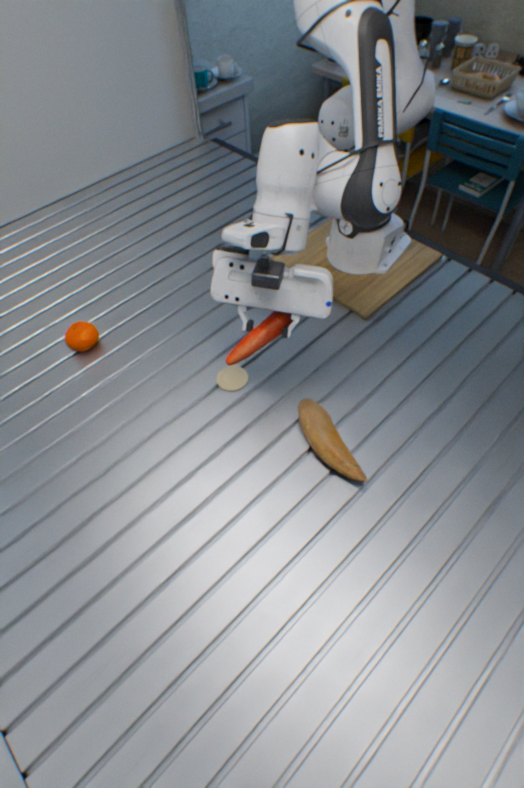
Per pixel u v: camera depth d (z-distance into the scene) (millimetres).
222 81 1639
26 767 576
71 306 1074
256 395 903
